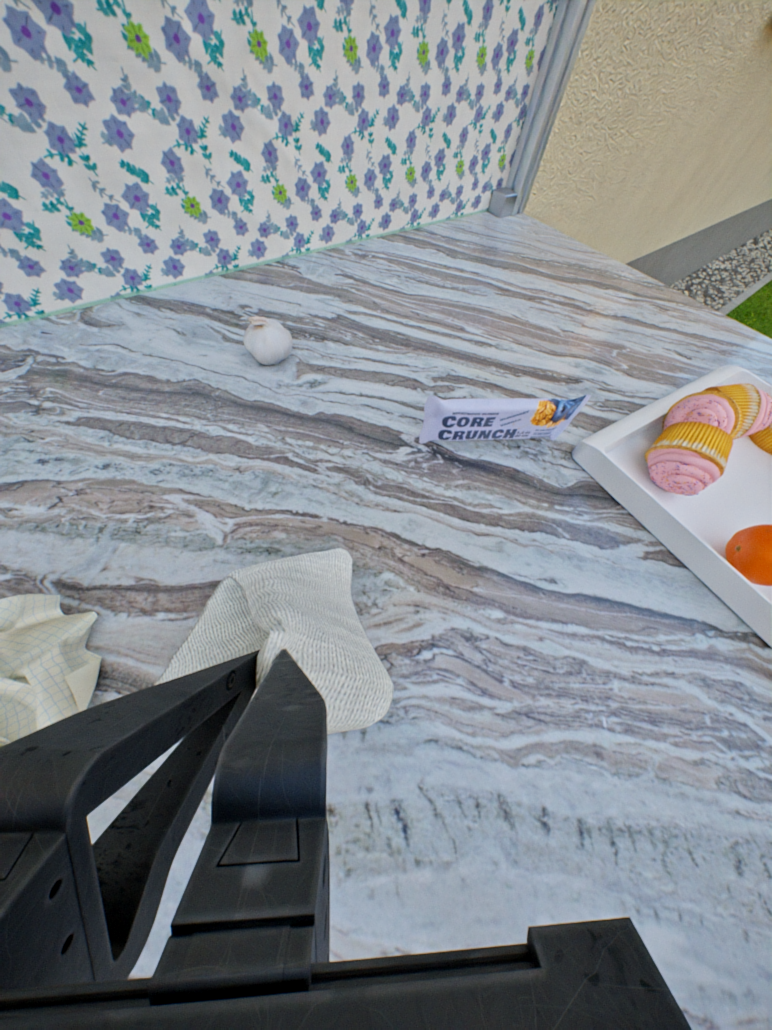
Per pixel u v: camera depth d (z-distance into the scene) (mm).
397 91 449
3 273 341
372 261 532
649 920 179
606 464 321
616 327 503
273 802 56
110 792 62
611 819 200
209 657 202
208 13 311
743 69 1042
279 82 372
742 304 2242
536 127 593
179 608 237
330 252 533
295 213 473
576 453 345
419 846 186
